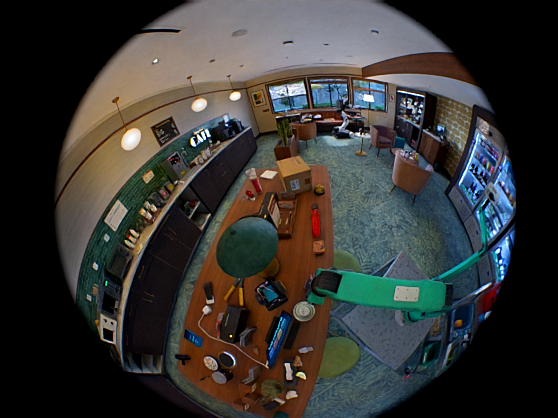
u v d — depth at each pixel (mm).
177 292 1359
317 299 316
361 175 2373
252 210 985
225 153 2582
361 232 1598
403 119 2878
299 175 888
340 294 222
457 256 728
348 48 1062
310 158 3137
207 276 670
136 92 491
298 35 762
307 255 675
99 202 513
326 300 496
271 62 2035
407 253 1194
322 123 4153
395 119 3377
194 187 1865
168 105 1348
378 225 1594
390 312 410
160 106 1180
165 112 1353
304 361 299
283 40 914
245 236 400
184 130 1933
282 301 495
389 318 388
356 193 2081
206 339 387
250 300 553
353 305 1032
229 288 608
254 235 415
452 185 1224
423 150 2328
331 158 2984
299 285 574
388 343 282
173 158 1564
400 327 318
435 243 1076
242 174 3244
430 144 1932
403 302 147
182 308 1191
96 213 458
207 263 735
